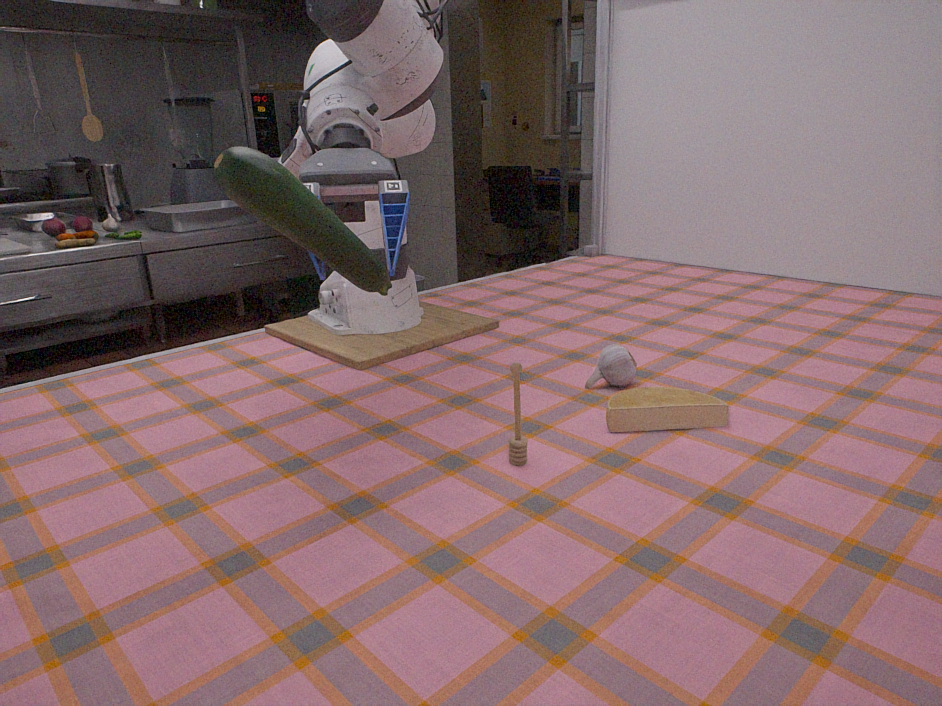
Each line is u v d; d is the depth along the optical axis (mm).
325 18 709
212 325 4435
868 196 1320
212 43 2348
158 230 2174
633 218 1720
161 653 453
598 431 759
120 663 445
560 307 1288
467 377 938
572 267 1652
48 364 3756
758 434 739
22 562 557
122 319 3984
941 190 1232
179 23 2314
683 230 1626
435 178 4342
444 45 3996
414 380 934
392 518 601
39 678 436
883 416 773
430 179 4379
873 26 1247
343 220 792
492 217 6269
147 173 4441
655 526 576
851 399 822
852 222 1352
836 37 1295
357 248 611
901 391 841
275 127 4234
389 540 569
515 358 1009
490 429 773
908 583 497
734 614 470
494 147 6602
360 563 539
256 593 508
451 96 4063
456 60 4031
